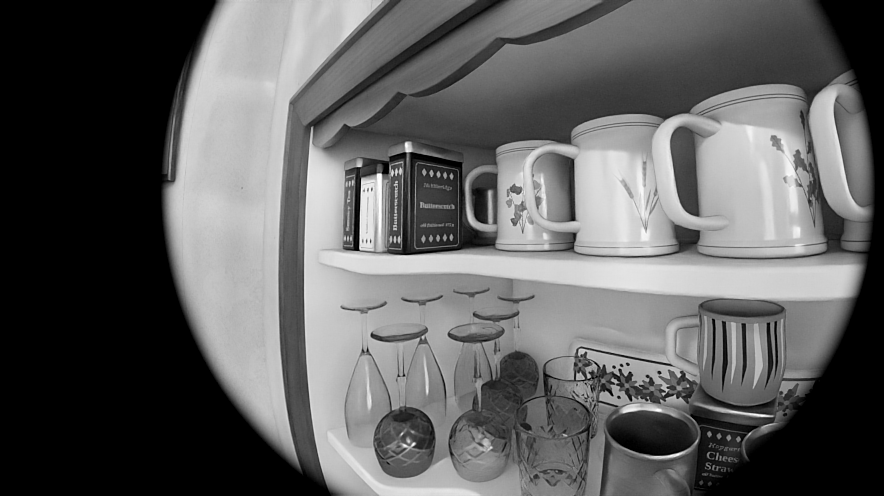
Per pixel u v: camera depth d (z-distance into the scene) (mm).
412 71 255
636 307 449
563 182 348
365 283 441
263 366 562
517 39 185
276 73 637
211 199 589
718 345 268
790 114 196
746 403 245
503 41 199
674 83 325
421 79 245
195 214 580
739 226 205
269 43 643
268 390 556
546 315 545
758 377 241
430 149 352
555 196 338
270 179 577
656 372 412
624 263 217
